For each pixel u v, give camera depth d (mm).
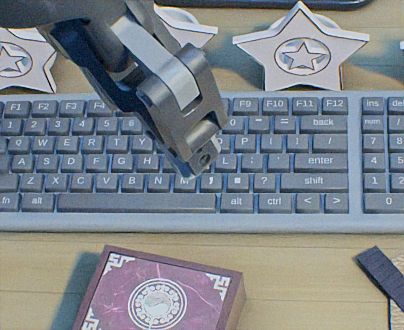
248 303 751
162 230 791
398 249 764
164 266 737
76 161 821
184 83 338
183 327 706
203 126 380
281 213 779
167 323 709
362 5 914
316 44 870
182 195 792
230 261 775
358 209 774
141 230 794
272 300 751
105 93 380
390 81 864
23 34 838
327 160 794
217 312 710
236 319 737
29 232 811
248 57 897
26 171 825
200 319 708
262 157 803
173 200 790
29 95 873
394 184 775
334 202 773
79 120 844
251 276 765
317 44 870
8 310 770
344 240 775
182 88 339
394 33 896
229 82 882
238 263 773
